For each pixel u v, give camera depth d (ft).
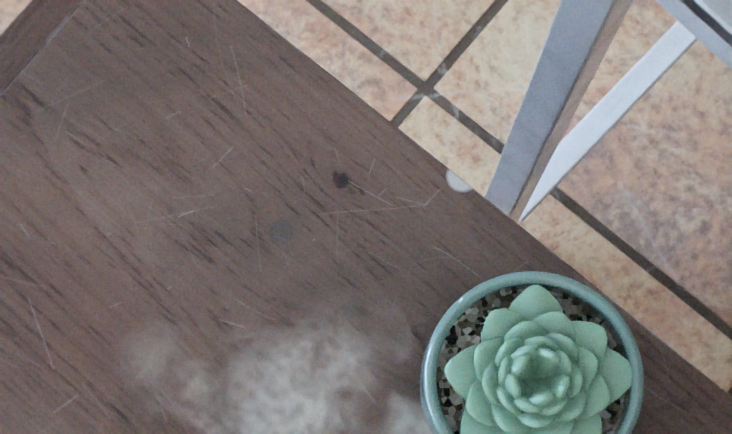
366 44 6.028
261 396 2.341
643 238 5.912
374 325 2.359
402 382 2.346
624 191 5.940
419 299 2.365
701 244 5.910
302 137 2.402
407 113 5.987
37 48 2.421
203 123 2.405
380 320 2.360
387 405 2.340
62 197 2.385
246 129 2.404
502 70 6.009
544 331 2.129
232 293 2.365
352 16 6.038
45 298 2.361
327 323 2.359
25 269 2.368
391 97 5.989
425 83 6.006
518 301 2.149
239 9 2.433
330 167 2.395
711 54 6.025
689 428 2.337
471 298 2.144
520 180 4.202
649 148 5.966
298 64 2.420
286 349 2.352
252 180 2.391
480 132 5.978
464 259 2.375
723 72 6.015
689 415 2.340
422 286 2.368
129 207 2.384
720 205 5.934
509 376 2.090
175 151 2.398
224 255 2.373
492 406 2.117
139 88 2.412
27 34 2.425
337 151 2.399
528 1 6.052
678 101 5.995
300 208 2.385
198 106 2.409
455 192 2.391
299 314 2.360
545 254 2.377
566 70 3.220
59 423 2.332
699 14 2.504
